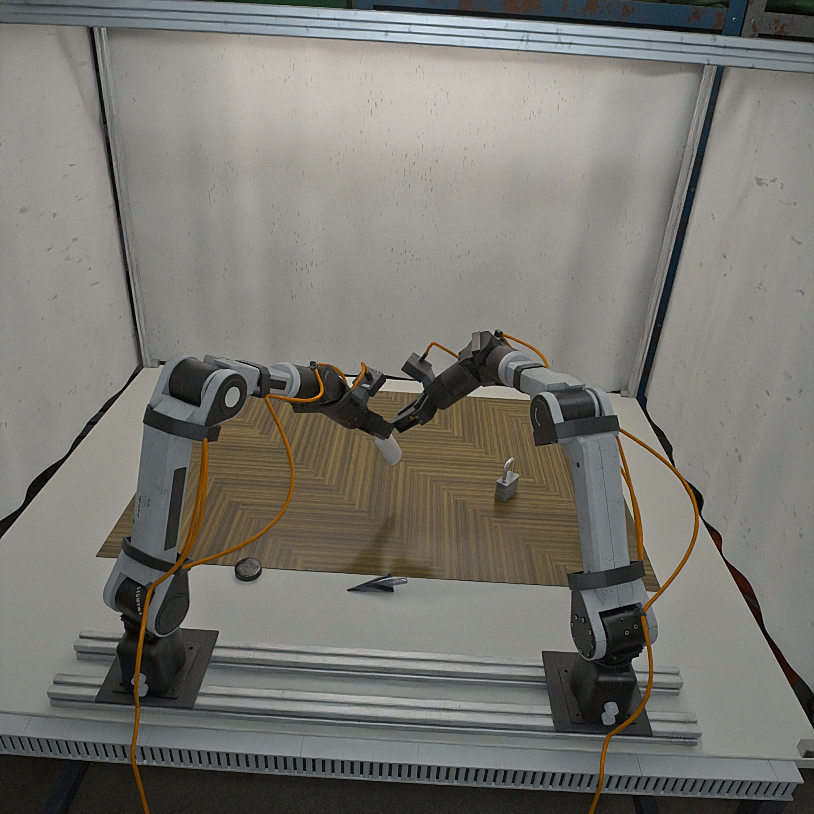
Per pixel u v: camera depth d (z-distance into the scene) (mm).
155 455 791
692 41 472
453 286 1652
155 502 801
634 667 961
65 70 1296
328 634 1022
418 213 1572
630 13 1526
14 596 1048
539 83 1429
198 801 1576
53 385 1331
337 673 951
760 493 1129
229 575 1118
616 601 838
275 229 1600
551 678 930
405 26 477
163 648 848
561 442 853
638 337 1714
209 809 1561
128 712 886
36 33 1190
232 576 1117
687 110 1437
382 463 1427
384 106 1455
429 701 895
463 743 878
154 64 1426
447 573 1149
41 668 937
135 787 1595
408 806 1596
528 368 985
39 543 1156
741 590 1455
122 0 469
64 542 1163
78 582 1083
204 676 943
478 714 881
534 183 1537
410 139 1490
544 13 1529
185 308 1706
